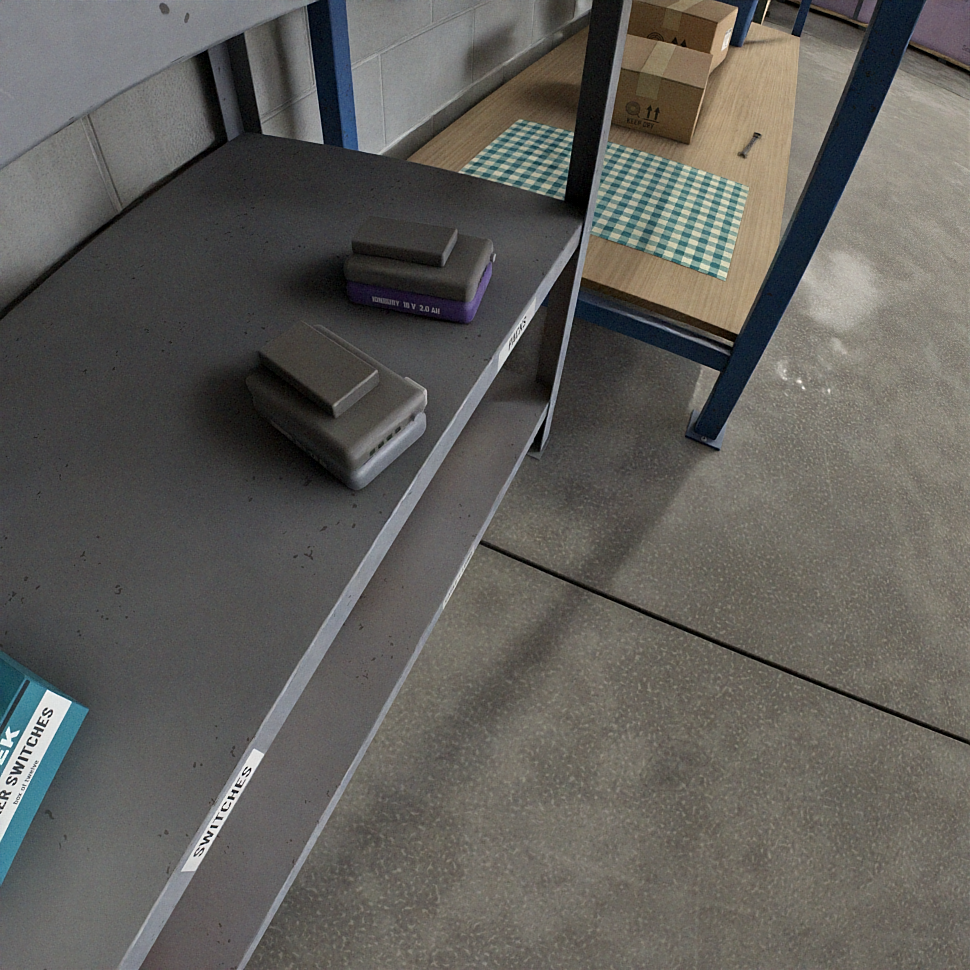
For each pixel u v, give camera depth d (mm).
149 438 436
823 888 599
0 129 86
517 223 598
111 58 99
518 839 649
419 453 434
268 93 761
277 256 561
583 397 1023
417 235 483
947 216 1544
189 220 603
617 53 455
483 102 1264
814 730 715
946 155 1866
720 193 1073
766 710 733
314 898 601
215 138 716
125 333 502
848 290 1249
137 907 262
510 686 754
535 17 1458
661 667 769
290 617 363
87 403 455
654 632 796
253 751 323
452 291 477
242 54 629
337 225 591
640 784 685
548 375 861
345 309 517
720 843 640
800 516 903
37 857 269
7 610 353
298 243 573
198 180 653
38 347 494
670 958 565
